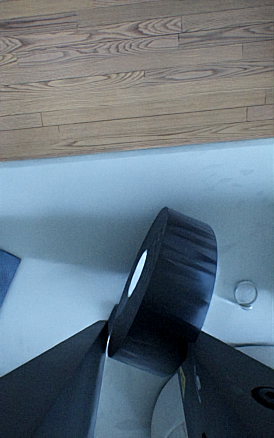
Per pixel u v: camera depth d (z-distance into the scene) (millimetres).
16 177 148
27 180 148
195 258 81
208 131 827
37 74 803
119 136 840
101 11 755
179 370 90
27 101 823
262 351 160
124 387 183
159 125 828
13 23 771
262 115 810
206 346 70
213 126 823
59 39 777
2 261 159
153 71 790
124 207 150
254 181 144
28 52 788
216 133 828
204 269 80
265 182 144
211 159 142
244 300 162
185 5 744
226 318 166
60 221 154
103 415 190
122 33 767
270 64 774
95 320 170
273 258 155
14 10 762
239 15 746
